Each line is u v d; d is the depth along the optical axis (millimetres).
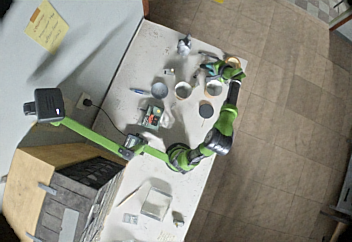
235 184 1804
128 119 1038
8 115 429
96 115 1063
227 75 733
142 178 1009
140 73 1076
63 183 499
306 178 1887
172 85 1086
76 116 828
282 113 1942
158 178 1018
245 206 1788
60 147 717
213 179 1789
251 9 2058
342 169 1949
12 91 417
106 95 1042
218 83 1016
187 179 1033
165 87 1060
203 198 1758
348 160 1972
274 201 1823
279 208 1820
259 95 1937
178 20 1945
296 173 1882
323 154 1941
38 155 525
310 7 2171
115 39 910
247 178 1825
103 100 1081
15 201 474
